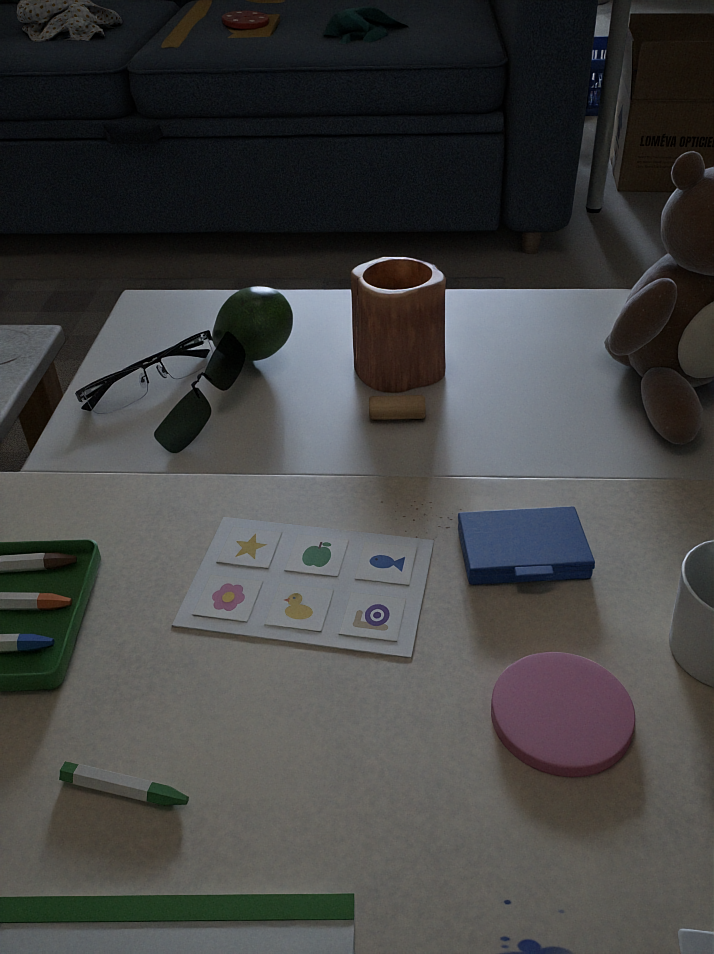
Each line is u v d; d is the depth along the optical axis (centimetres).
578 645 53.3
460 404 79.1
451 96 182.2
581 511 62.8
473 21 195.7
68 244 219.9
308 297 96.1
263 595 57.2
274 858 43.5
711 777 46.2
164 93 184.9
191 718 50.1
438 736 48.6
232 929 40.3
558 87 179.0
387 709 50.1
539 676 50.5
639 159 229.7
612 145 251.0
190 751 48.4
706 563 52.3
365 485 65.8
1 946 40.0
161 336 90.4
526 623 54.8
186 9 218.1
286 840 44.2
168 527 62.8
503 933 40.3
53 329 98.5
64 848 44.2
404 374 79.9
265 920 40.5
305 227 201.9
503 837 43.9
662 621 54.6
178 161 194.2
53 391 100.7
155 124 189.6
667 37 236.3
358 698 50.8
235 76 182.3
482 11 206.2
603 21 388.4
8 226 205.9
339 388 81.8
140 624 55.7
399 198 196.5
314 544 60.7
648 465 71.5
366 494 65.0
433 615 55.6
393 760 47.5
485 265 203.3
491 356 85.4
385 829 44.5
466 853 43.3
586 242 211.3
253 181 196.0
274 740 48.7
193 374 84.5
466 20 195.9
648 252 206.0
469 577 57.1
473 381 82.0
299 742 48.6
